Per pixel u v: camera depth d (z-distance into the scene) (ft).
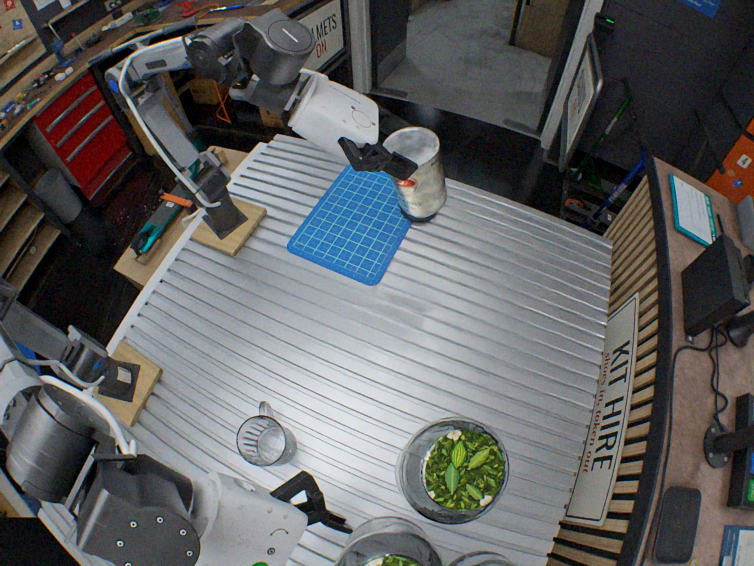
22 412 0.525
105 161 6.833
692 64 4.027
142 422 1.942
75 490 0.496
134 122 6.594
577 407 1.968
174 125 1.884
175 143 1.918
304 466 1.858
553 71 6.614
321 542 1.615
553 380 2.052
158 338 2.187
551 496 1.688
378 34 7.128
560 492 1.693
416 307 2.280
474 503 1.111
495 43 10.139
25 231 5.335
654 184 2.784
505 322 2.218
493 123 7.713
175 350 2.147
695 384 1.815
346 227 2.580
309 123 1.271
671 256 2.319
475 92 8.389
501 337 2.170
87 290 5.725
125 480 0.559
